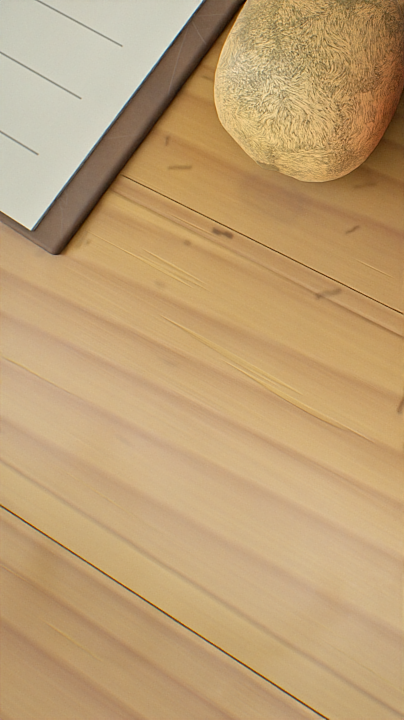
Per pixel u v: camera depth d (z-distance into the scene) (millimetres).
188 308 152
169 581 135
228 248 156
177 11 172
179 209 160
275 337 149
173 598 134
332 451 140
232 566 135
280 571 134
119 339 151
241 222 158
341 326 148
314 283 152
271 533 137
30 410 148
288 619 132
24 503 142
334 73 119
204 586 135
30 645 134
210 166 163
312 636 130
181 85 168
